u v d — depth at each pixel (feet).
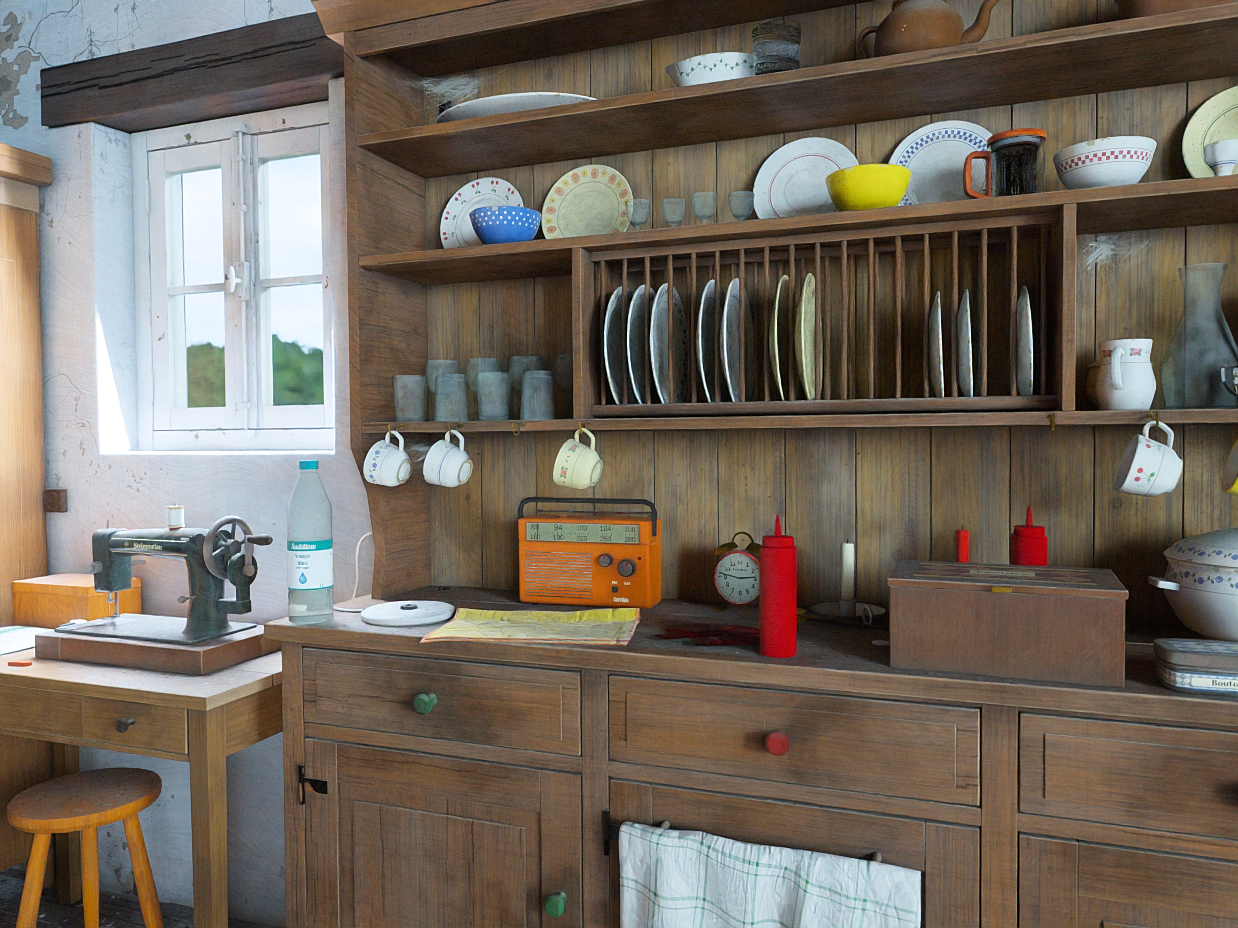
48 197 7.901
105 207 7.817
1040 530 4.704
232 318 7.715
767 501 5.680
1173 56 4.488
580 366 5.245
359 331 5.769
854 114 5.256
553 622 5.149
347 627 5.114
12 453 7.647
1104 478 5.013
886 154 5.369
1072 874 3.853
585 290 5.295
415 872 5.035
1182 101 4.831
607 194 5.962
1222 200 4.298
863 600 5.490
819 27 5.485
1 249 7.573
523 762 4.777
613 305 5.374
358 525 6.846
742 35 5.651
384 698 5.051
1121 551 4.994
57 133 7.848
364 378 5.820
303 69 6.903
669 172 5.843
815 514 5.577
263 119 7.531
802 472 5.598
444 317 6.462
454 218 6.341
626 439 6.000
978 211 4.471
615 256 5.313
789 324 4.988
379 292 5.971
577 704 4.646
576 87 6.054
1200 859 3.689
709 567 5.825
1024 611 3.907
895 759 4.087
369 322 5.869
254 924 7.310
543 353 6.196
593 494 6.100
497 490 6.352
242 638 6.053
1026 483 5.153
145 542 6.228
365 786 5.157
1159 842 3.744
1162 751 3.713
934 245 5.059
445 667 4.917
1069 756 3.835
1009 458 5.186
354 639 5.032
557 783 4.699
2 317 7.565
